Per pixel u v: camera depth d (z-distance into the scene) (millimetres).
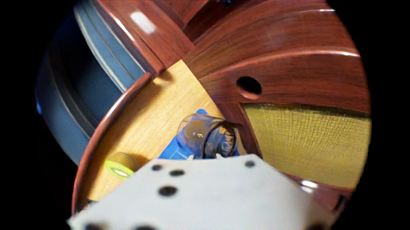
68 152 124
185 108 182
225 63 117
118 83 169
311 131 74
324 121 50
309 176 120
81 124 205
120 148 120
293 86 60
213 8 85
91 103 335
